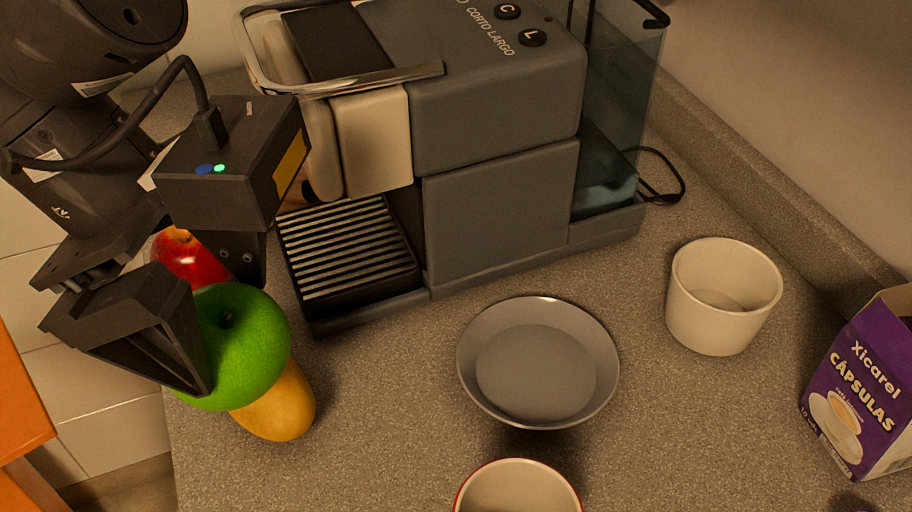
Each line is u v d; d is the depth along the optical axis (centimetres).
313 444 57.3
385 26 56.4
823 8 60.9
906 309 52.6
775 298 58.5
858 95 60.1
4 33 27.2
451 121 53.1
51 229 103.4
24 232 102.1
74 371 123.4
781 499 53.5
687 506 53.3
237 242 43.6
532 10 57.9
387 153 52.8
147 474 150.3
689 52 79.1
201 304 42.5
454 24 56.5
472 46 54.1
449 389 60.7
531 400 59.2
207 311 42.5
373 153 52.4
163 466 150.6
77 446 136.4
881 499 53.4
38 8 26.1
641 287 68.3
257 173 30.9
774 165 71.3
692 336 61.5
